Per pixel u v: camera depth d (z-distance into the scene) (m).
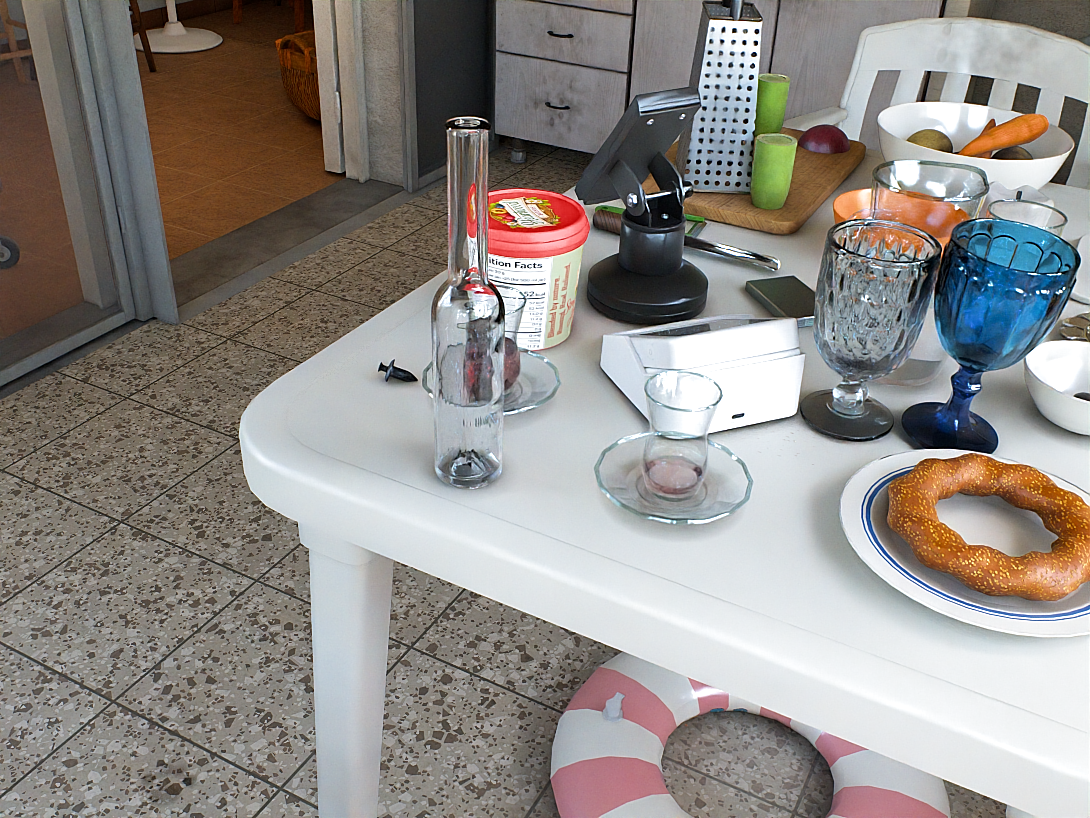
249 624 1.677
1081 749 0.597
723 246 1.142
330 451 0.817
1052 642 0.670
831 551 0.738
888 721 0.630
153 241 2.394
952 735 0.612
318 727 1.020
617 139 0.968
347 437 0.834
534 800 1.421
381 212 3.105
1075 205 1.323
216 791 1.414
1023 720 0.613
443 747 1.489
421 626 1.688
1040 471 0.798
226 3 5.202
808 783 1.460
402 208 3.147
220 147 3.536
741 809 1.421
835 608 0.689
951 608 0.668
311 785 1.428
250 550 1.827
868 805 1.346
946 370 0.959
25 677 1.568
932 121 1.365
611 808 1.326
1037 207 1.109
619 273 1.017
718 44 1.184
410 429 0.846
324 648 0.961
